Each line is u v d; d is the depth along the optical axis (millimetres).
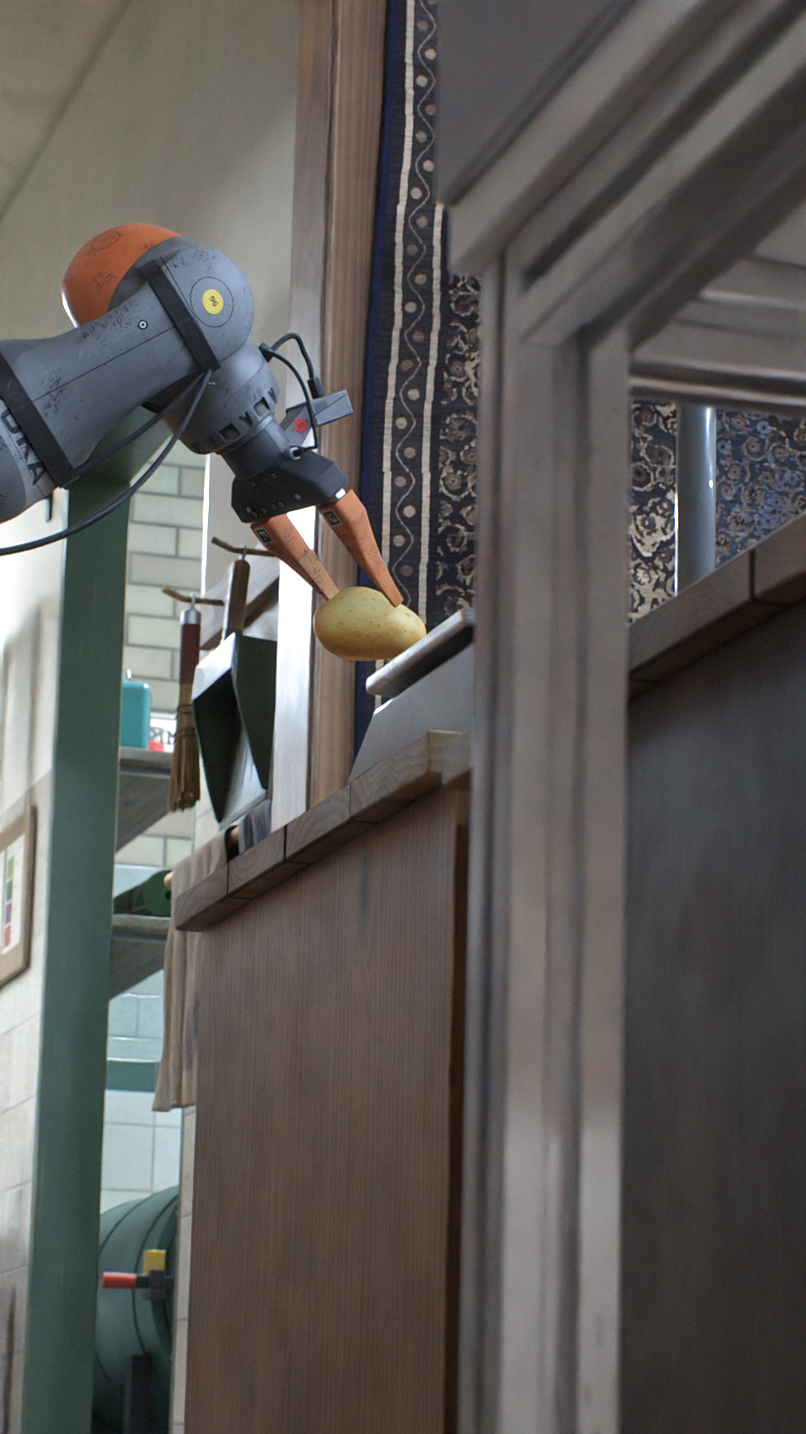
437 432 4345
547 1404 1210
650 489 4415
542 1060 1224
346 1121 2509
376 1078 2449
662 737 1971
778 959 1788
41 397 2942
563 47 1201
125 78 6417
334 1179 2525
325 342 4362
